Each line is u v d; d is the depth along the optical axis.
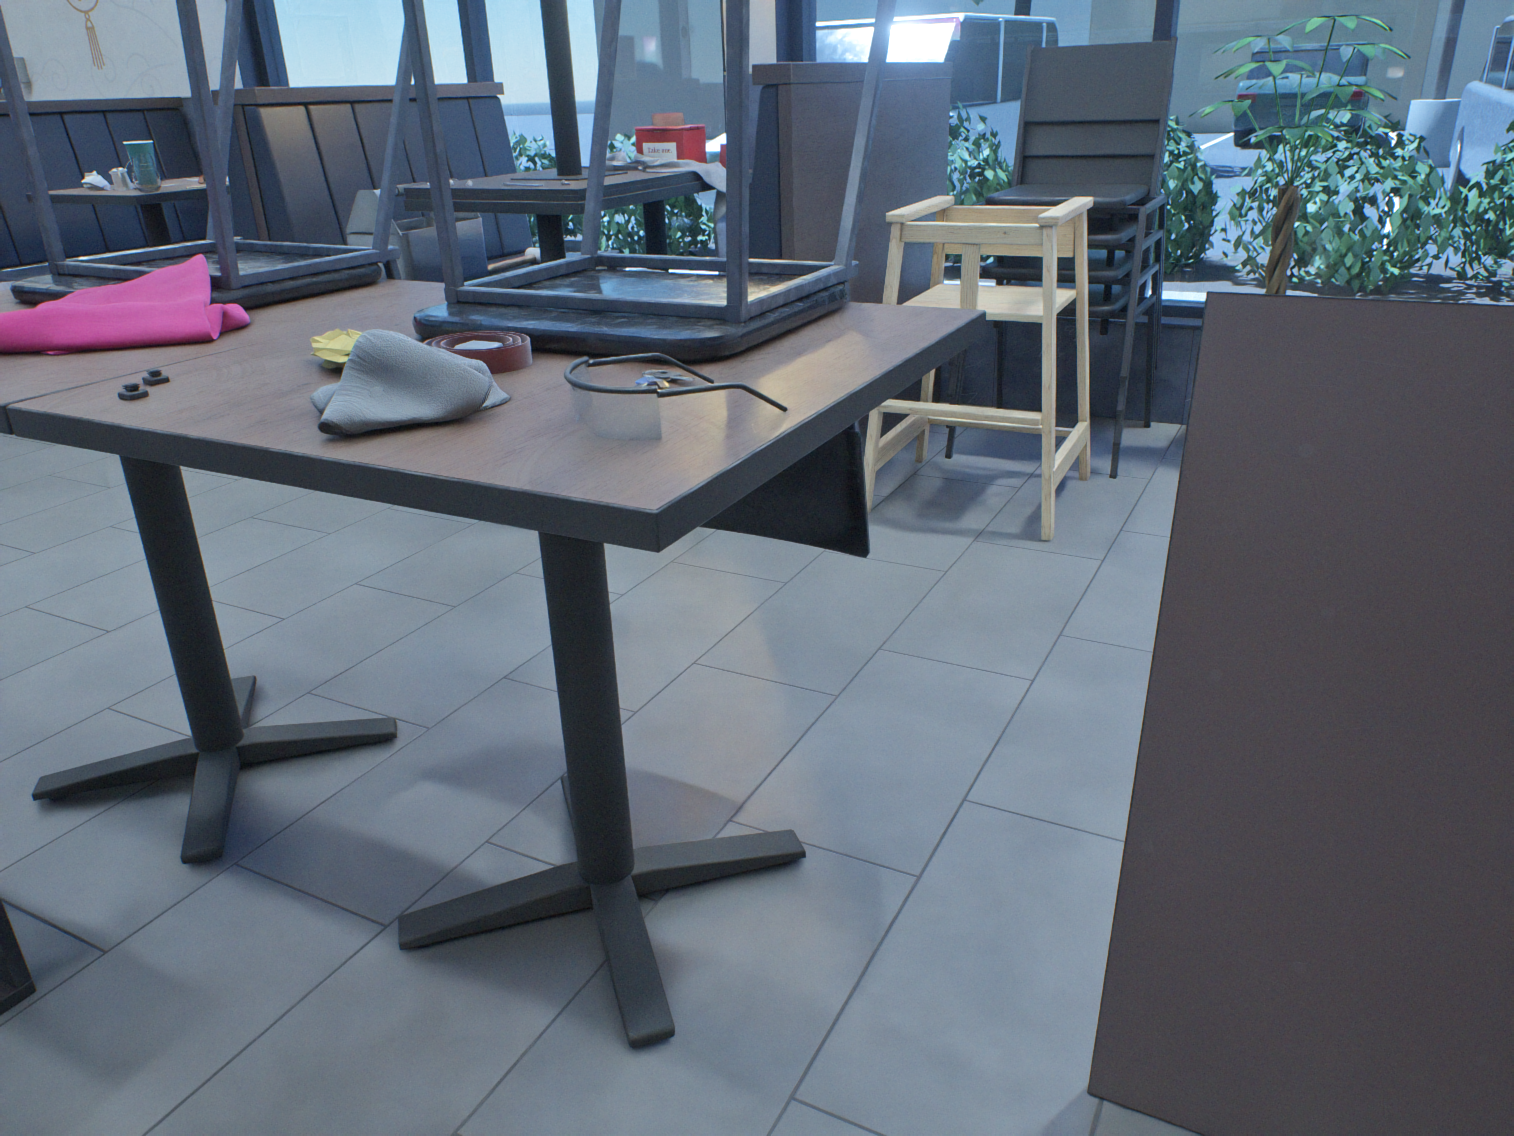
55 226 1.692
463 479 0.827
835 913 1.480
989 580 2.443
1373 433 0.952
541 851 1.623
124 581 2.607
